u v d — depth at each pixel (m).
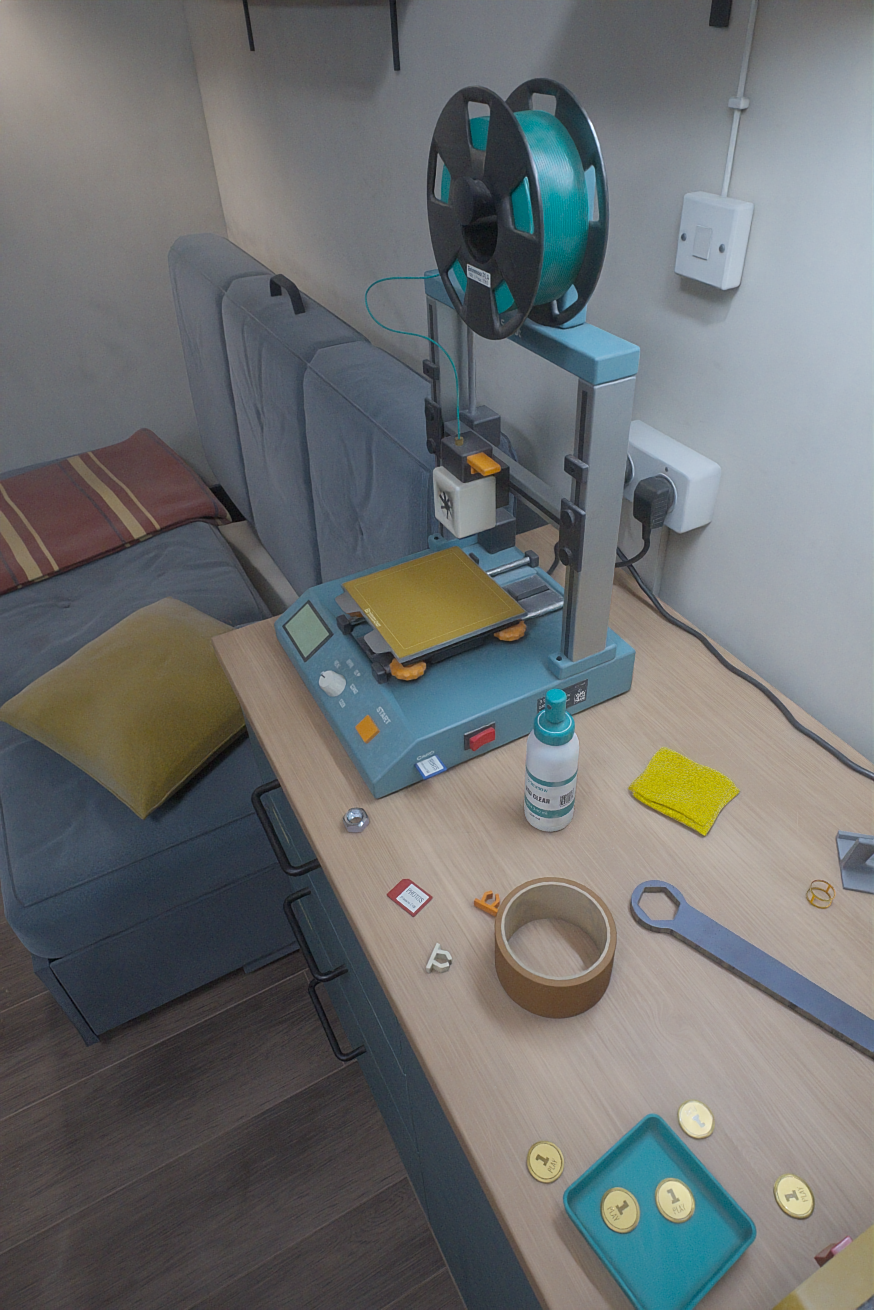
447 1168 0.748
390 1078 0.926
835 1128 0.536
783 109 0.655
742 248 0.723
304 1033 1.405
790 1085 0.558
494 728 0.782
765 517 0.818
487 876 0.697
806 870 0.687
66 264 2.085
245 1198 1.219
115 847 1.199
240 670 0.921
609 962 0.583
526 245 0.535
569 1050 0.583
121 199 2.063
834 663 0.802
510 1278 0.634
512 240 0.547
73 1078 1.366
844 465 0.715
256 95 1.682
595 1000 0.602
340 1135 1.279
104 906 1.187
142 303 2.218
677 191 0.779
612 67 0.800
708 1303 0.470
